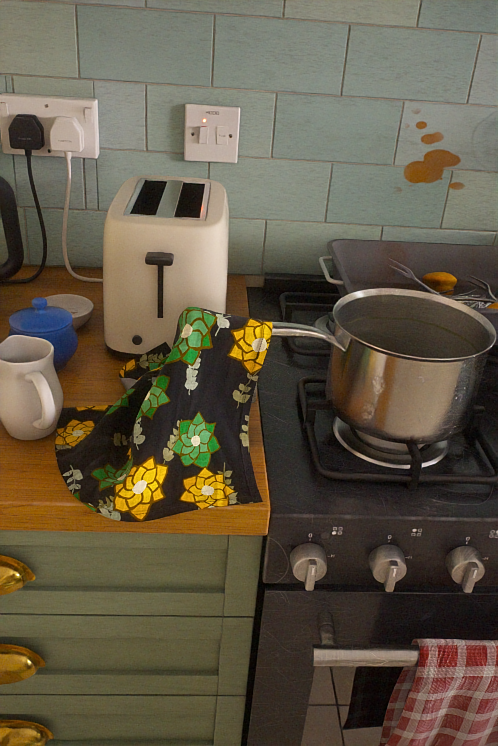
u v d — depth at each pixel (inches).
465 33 41.24
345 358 29.65
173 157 44.12
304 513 28.01
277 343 40.77
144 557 30.04
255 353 28.39
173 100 42.41
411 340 34.48
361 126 43.66
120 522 27.54
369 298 33.19
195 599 31.05
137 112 42.67
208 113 42.52
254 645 33.95
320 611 30.40
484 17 40.83
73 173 44.36
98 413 32.41
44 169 44.16
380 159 44.74
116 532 27.82
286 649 31.58
